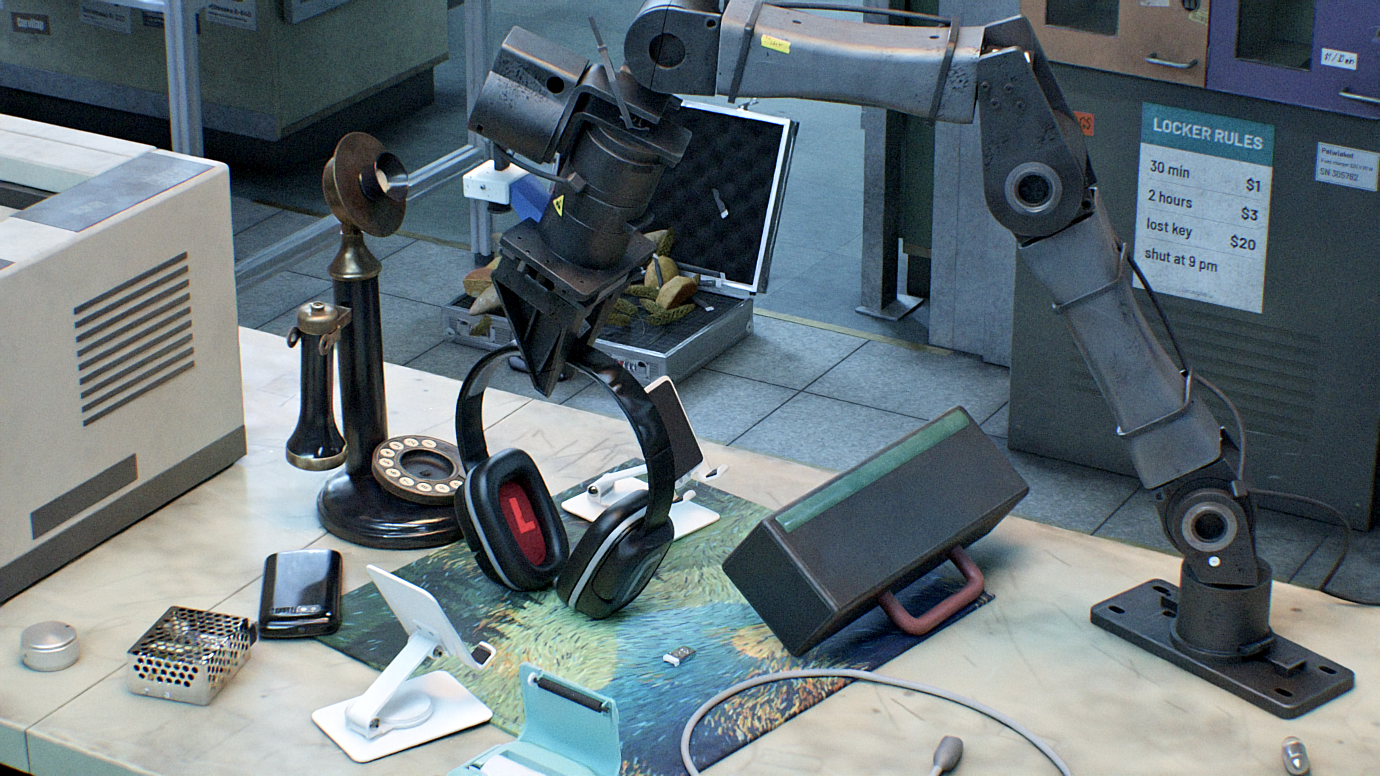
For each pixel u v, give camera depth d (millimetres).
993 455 2231
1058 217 1963
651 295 5003
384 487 2283
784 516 2076
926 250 5134
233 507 2323
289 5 5572
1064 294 1995
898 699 2055
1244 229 4281
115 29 5766
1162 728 2017
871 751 1992
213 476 2373
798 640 2080
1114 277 1990
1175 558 2245
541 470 2384
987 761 1979
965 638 2133
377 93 5930
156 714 2033
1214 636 2072
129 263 2225
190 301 2299
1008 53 1925
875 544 2108
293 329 2225
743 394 4796
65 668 2089
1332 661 2077
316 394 2240
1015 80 1931
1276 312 4300
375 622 2148
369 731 1990
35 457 2174
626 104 1993
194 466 2343
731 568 2098
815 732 2015
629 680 2073
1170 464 2031
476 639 2125
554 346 2090
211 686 2054
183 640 2060
